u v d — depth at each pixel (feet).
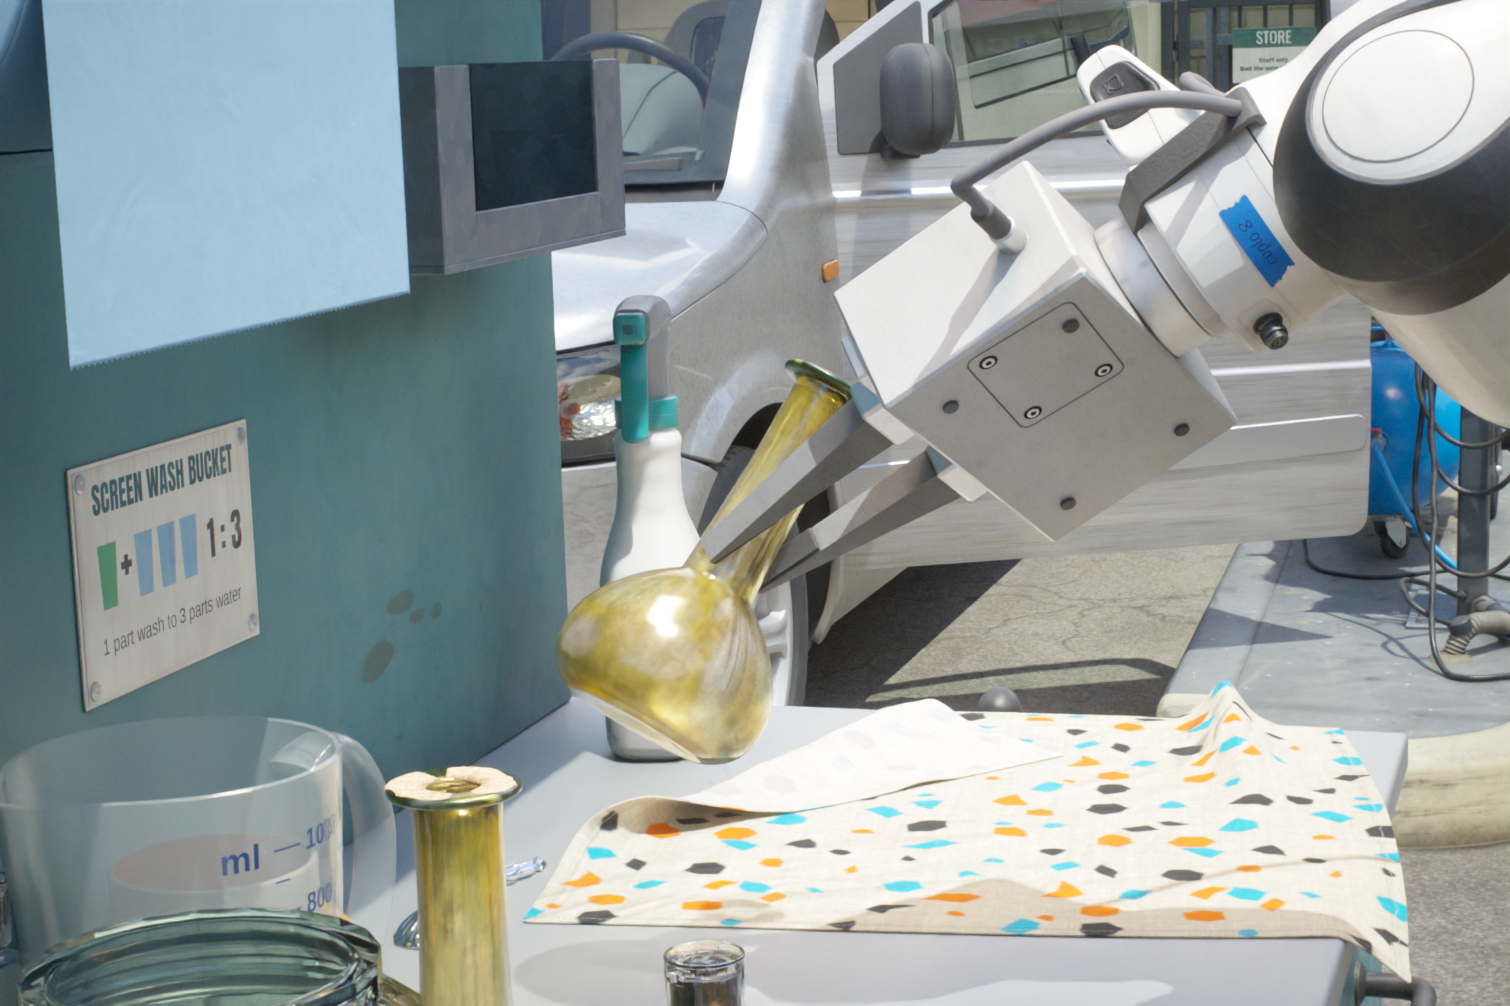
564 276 13.546
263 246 2.903
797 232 15.158
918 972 3.720
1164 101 3.102
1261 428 16.535
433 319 4.677
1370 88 2.792
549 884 4.144
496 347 4.942
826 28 19.448
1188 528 16.610
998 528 16.355
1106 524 16.492
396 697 4.567
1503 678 15.924
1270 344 3.247
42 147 2.743
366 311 4.426
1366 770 4.642
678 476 4.862
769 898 4.051
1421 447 18.966
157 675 3.802
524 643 5.101
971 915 3.942
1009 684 18.333
